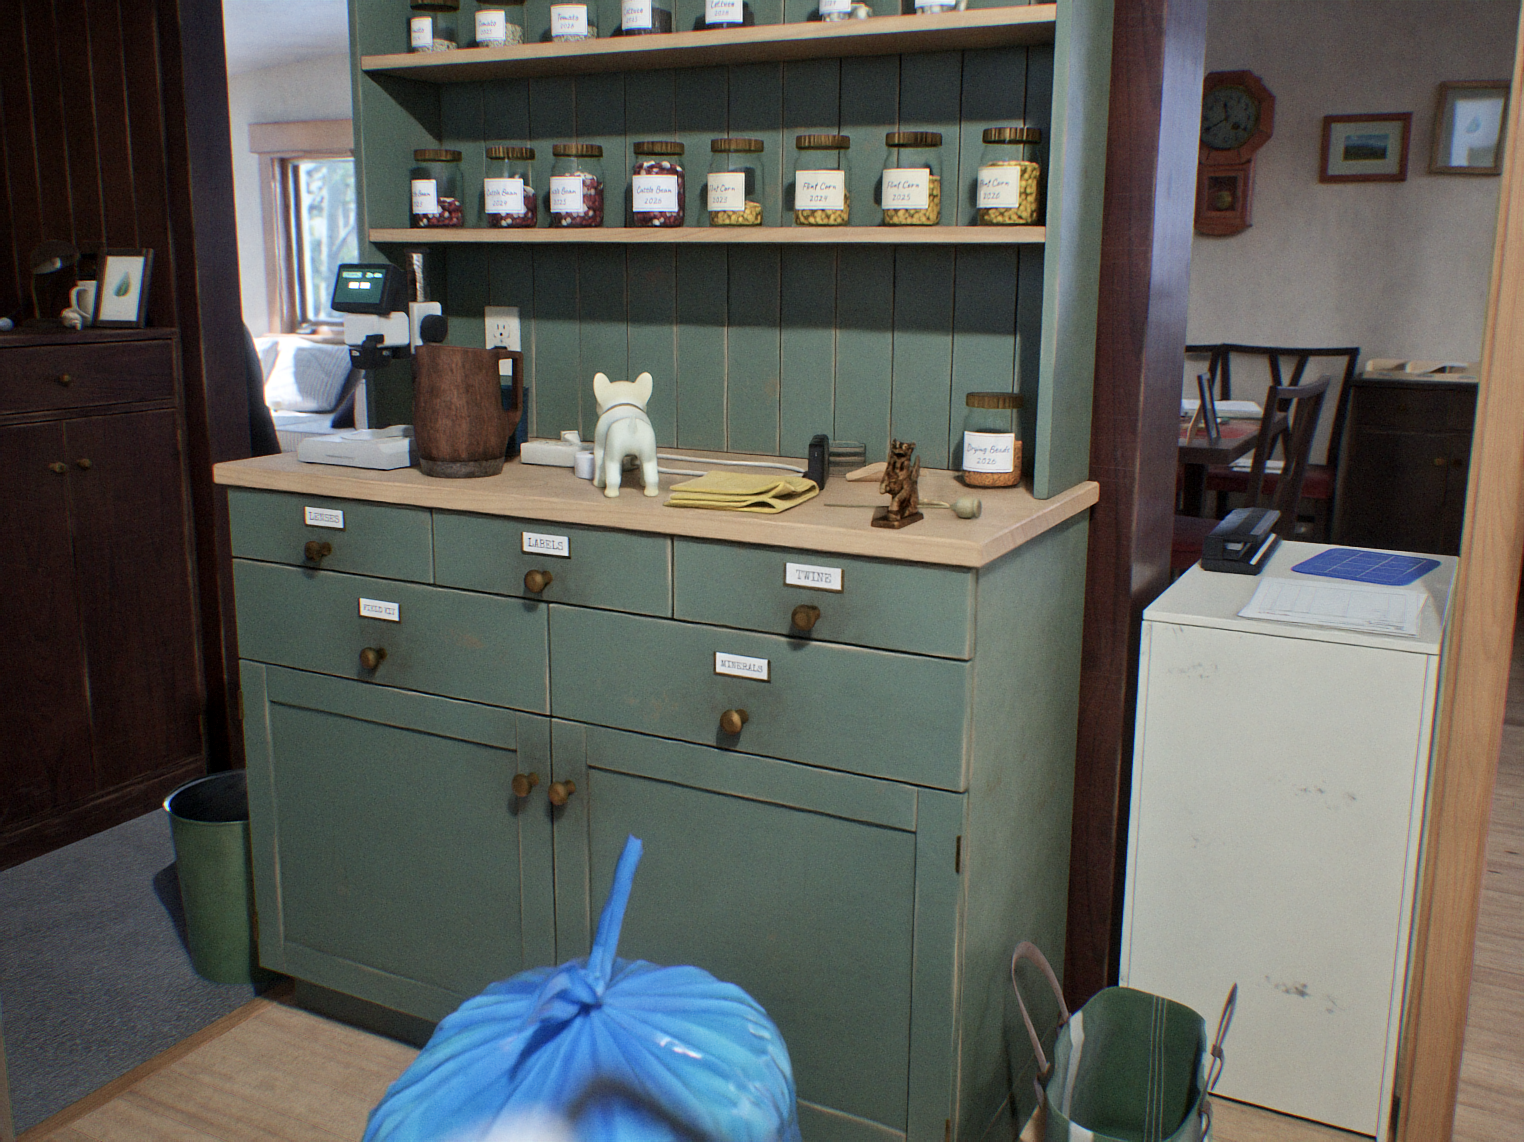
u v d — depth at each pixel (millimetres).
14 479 2746
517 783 1876
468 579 1896
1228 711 1966
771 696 1707
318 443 2058
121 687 3012
